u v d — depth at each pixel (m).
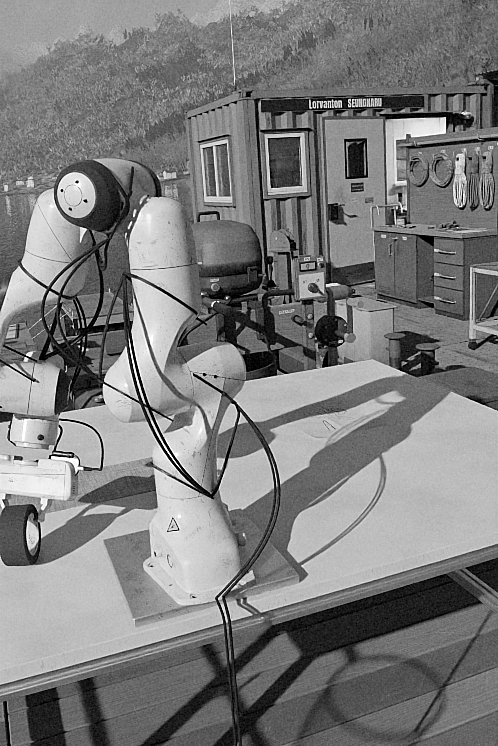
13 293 1.197
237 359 1.217
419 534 1.348
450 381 3.014
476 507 1.436
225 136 9.021
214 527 1.200
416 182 7.707
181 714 1.994
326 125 8.354
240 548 1.290
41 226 1.160
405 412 2.019
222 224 2.838
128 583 1.218
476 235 6.496
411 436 1.838
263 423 2.011
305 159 8.756
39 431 1.345
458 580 2.205
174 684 2.119
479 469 1.612
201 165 10.138
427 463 1.665
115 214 1.080
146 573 1.246
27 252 1.187
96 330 8.927
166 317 1.122
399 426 1.914
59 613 1.174
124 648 1.109
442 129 12.021
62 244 1.165
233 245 2.776
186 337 2.817
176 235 1.105
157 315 1.122
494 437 1.791
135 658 1.131
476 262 6.575
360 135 8.692
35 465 1.349
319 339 3.142
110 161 1.110
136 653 1.140
